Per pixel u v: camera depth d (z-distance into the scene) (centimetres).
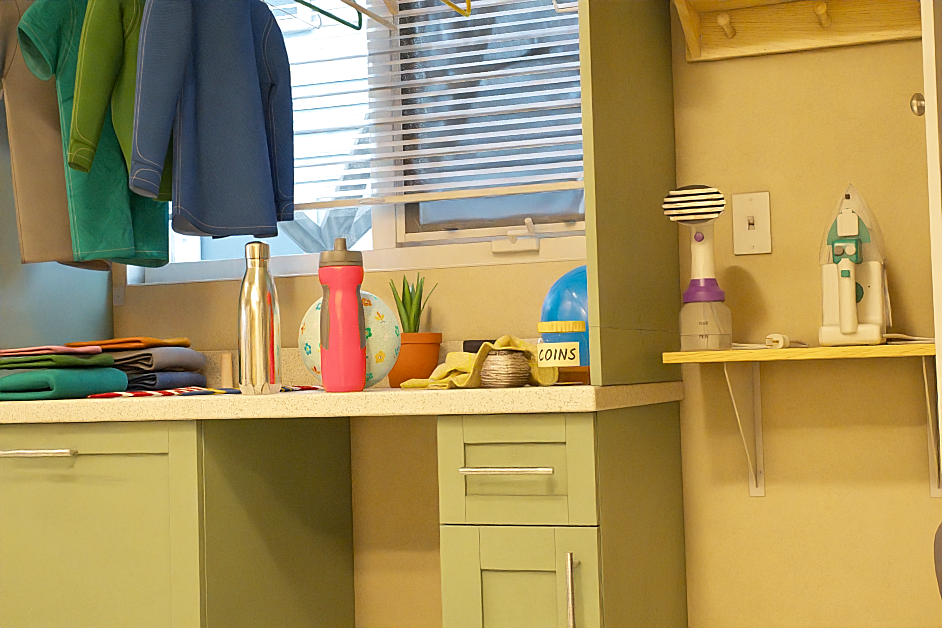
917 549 255.4
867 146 260.6
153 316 314.1
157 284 314.0
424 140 295.6
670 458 262.4
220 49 268.4
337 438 290.3
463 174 291.4
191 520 240.6
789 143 265.6
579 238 286.9
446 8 293.6
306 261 308.8
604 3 228.6
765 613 264.6
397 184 301.8
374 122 298.8
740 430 267.3
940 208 204.0
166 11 252.3
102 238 270.7
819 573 261.4
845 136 262.1
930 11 205.4
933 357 255.1
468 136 292.0
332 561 285.8
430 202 299.3
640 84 249.1
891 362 258.0
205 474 242.6
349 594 292.3
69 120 267.2
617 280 228.7
